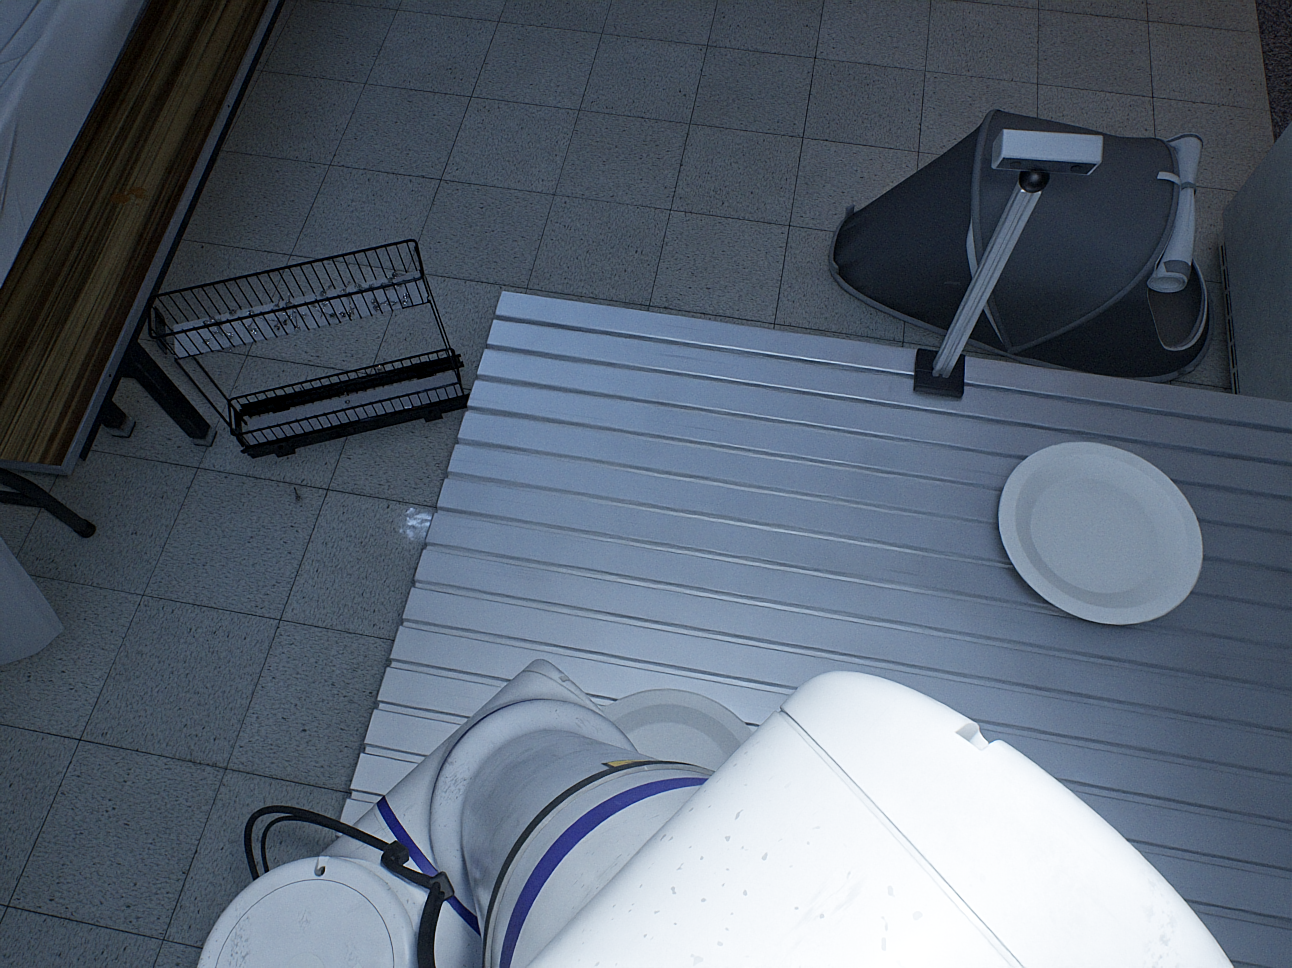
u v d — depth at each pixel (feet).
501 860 1.154
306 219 8.010
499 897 1.029
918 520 3.686
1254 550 3.610
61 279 5.963
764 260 7.746
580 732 2.166
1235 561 3.607
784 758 0.665
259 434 7.012
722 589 3.577
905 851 0.572
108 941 5.629
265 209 8.066
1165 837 3.172
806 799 0.622
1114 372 7.121
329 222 7.993
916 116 8.412
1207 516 3.674
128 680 6.313
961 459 3.798
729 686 3.416
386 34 8.977
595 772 1.182
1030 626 3.495
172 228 6.151
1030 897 0.548
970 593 3.556
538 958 0.675
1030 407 3.897
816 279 7.654
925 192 6.940
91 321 5.819
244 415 7.060
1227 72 8.585
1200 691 3.382
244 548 6.713
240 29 6.932
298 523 6.790
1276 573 3.572
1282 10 8.925
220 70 6.751
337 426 6.898
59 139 5.554
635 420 3.900
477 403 3.948
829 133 8.340
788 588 3.574
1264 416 3.861
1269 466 3.763
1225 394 3.909
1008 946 0.537
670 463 3.812
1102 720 3.343
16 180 5.290
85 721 6.198
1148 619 3.437
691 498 3.743
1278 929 3.047
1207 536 3.638
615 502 3.784
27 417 5.528
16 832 5.906
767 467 3.797
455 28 8.999
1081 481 3.739
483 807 1.615
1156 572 3.560
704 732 3.289
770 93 8.563
